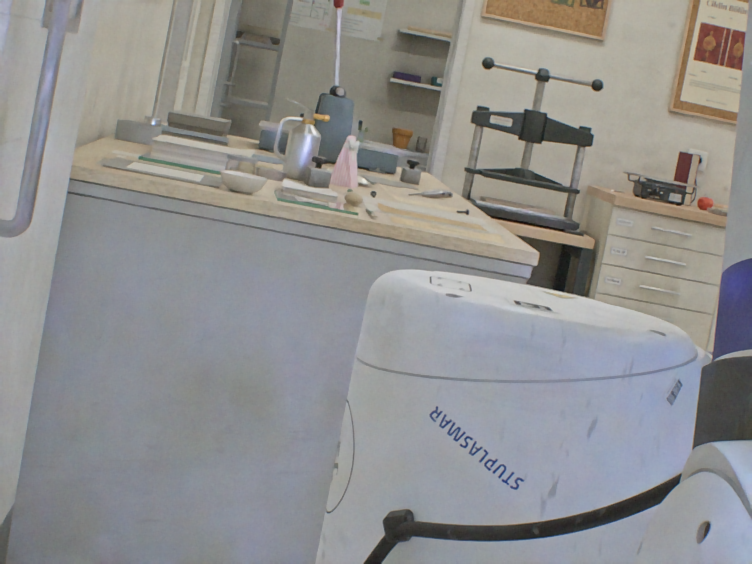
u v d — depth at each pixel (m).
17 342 2.905
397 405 0.828
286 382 3.392
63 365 3.369
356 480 0.847
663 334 0.840
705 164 8.143
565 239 7.640
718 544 0.484
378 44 12.822
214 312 3.370
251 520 3.418
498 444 0.806
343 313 3.382
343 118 5.296
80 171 3.323
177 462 3.399
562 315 0.828
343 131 5.300
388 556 0.828
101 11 3.949
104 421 3.384
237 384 3.388
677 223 7.523
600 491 0.814
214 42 8.011
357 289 3.378
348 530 0.848
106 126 4.601
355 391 0.861
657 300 7.556
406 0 12.796
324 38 12.800
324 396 3.398
